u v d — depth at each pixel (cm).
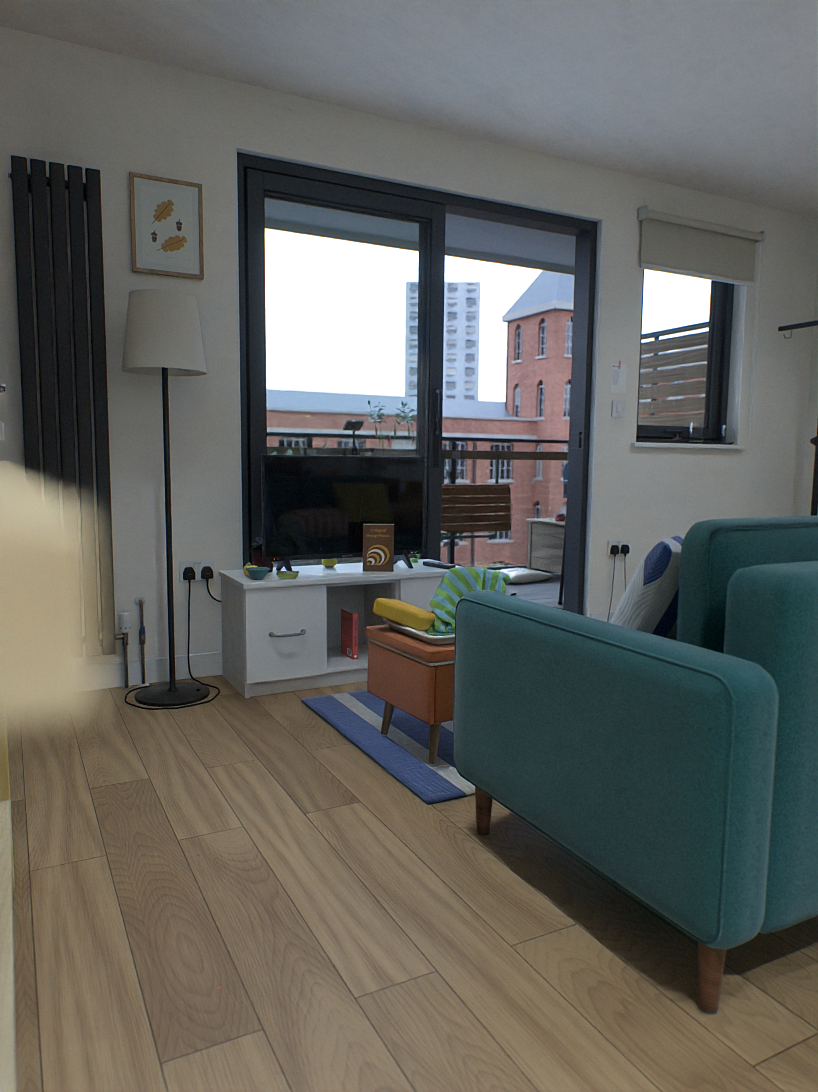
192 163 302.6
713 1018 127.4
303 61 290.9
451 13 258.8
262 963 140.2
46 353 279.1
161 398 306.5
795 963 141.7
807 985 135.7
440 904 159.4
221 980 135.5
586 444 411.8
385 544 320.7
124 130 290.3
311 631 303.4
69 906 157.4
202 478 317.1
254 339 325.5
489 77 301.6
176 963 139.9
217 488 320.4
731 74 297.4
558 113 332.0
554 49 280.7
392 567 321.9
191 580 318.6
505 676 167.2
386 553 321.1
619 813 136.6
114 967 138.7
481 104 324.4
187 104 299.5
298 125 320.0
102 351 287.5
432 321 362.9
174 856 177.6
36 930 149.3
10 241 277.2
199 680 319.5
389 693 241.9
